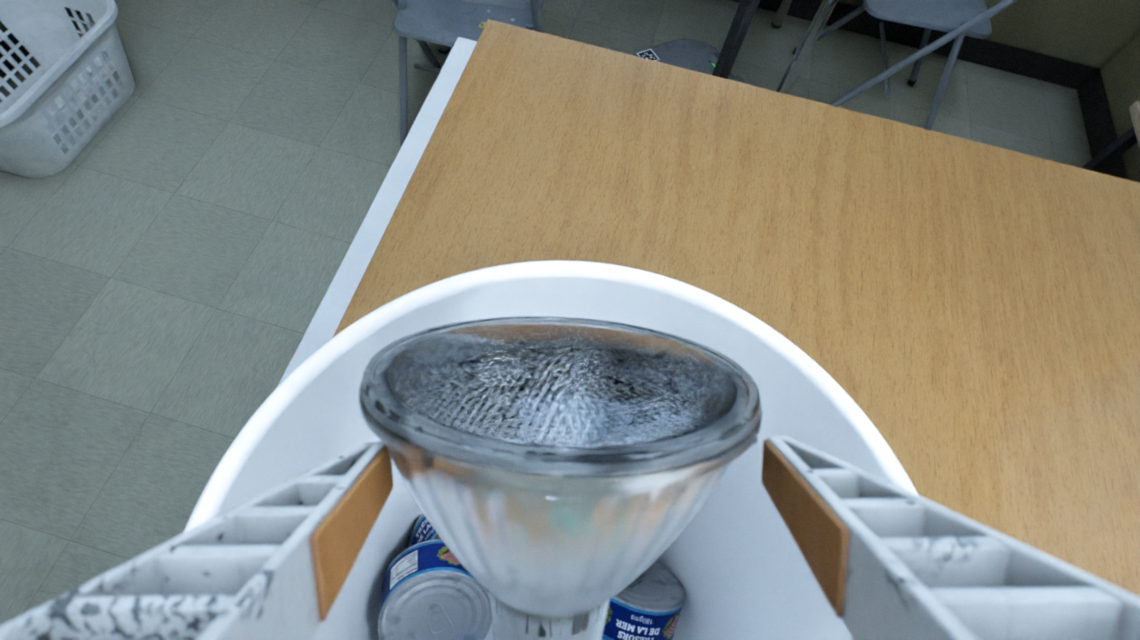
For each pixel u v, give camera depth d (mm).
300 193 1845
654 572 539
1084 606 77
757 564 394
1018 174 884
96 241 1704
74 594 83
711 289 740
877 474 272
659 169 823
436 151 802
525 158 810
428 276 711
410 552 480
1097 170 1829
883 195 839
